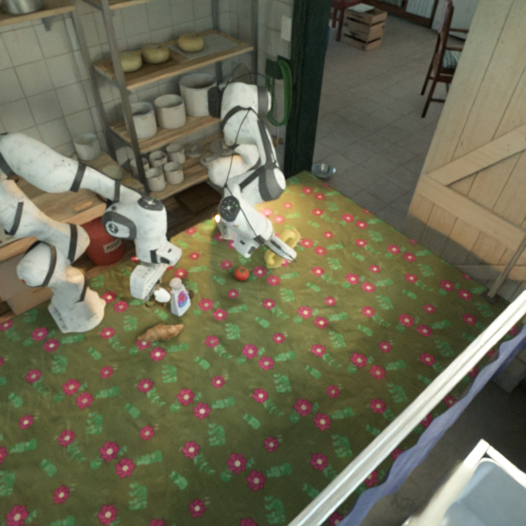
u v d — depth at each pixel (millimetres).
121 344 1561
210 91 1407
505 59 1614
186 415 1385
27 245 2093
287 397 1432
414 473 2052
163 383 1460
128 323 1625
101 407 1398
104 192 1290
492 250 2019
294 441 1334
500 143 1749
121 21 2296
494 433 2190
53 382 1456
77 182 1218
